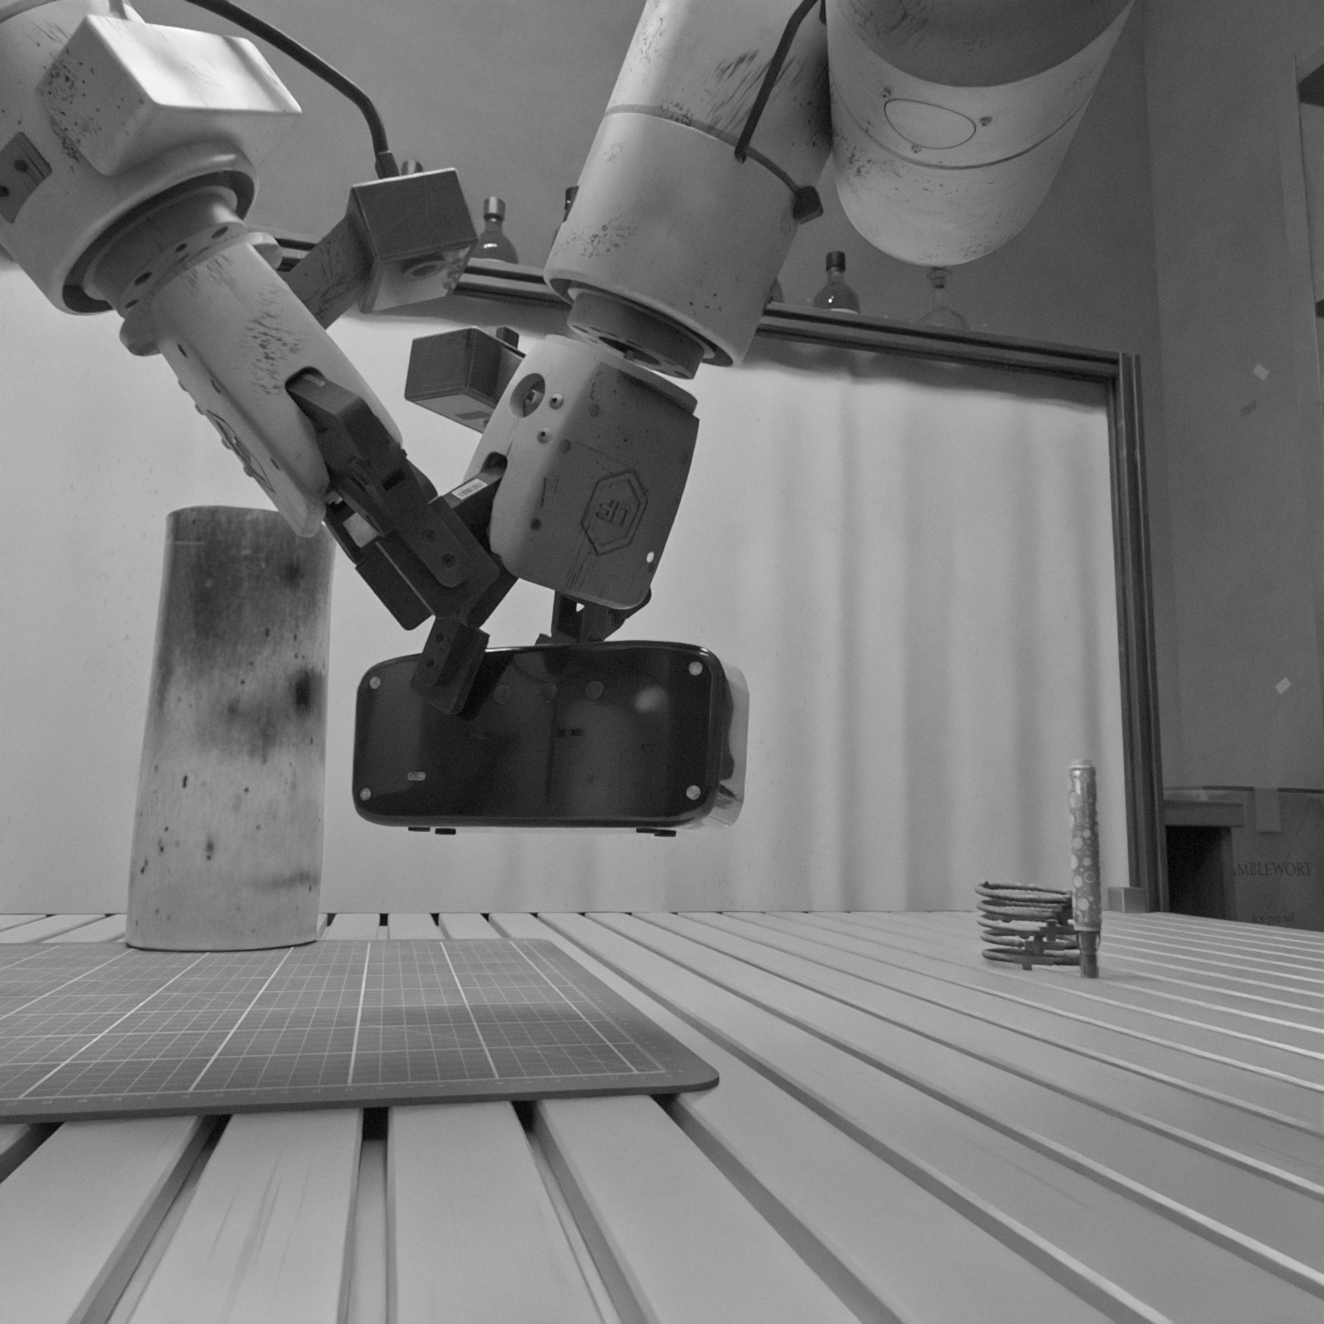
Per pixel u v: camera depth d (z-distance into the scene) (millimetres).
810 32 419
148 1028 438
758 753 1123
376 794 475
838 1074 392
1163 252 2221
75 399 1004
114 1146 292
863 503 1198
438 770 468
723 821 454
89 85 356
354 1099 335
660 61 424
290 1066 377
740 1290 210
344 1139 302
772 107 422
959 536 1223
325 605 767
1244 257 2000
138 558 998
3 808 940
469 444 1092
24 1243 226
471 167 1900
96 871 951
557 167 1940
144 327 416
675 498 500
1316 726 1787
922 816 1159
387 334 1088
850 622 1171
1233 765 1960
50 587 977
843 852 1128
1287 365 1887
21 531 973
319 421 393
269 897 699
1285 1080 402
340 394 379
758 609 1146
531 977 598
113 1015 465
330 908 998
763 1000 553
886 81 336
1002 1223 252
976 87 321
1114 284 2208
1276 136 1940
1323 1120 341
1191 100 2163
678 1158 291
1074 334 2165
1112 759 1231
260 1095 338
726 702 440
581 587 472
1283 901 1641
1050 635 1233
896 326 1199
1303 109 1883
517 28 1960
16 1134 303
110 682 976
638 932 872
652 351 452
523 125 1936
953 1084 380
